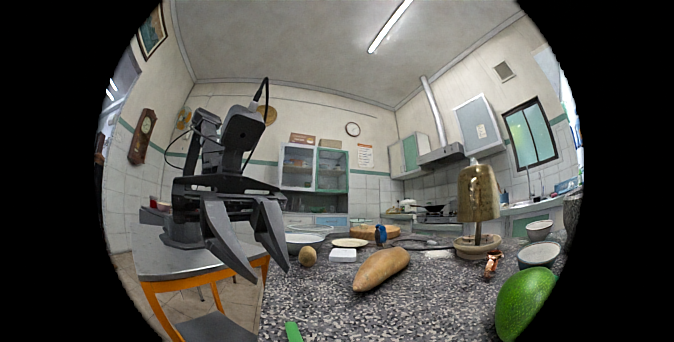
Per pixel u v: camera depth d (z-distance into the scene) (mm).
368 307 141
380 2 960
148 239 148
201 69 1557
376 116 2985
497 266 128
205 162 188
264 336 70
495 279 98
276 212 148
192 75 1552
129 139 459
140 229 152
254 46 1521
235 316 583
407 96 2728
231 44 1343
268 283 189
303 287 195
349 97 2842
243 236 1718
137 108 490
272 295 155
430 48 1500
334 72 2253
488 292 82
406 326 90
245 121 140
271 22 1192
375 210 2498
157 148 1133
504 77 831
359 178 2523
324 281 223
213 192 134
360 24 1335
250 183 171
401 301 143
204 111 324
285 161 1888
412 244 439
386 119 3070
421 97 2432
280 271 246
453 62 1579
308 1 973
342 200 2134
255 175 1970
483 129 1121
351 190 2427
